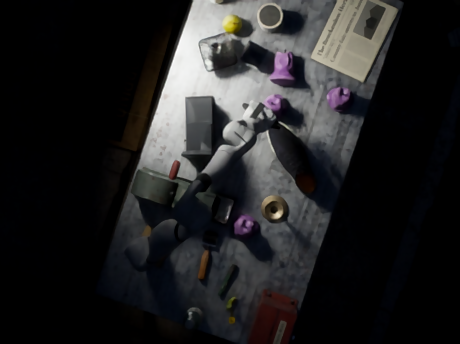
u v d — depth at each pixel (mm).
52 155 3901
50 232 3891
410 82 3799
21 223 3901
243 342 3039
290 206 3042
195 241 3062
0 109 3924
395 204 3788
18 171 3909
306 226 3036
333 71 3045
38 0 3926
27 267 3893
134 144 3840
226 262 3052
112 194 3876
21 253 3897
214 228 3058
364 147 3804
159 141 3081
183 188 2951
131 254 2733
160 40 3846
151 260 2671
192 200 2393
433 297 3764
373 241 3789
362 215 3796
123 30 3859
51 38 3917
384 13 3030
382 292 3782
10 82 3924
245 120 2628
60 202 3892
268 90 3059
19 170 3909
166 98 3084
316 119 3044
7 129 3919
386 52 3034
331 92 3024
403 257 3778
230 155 2502
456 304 3756
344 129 3036
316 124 3044
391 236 3785
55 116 3869
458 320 3753
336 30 3040
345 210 3802
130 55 3853
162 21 3857
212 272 3054
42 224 3894
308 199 3038
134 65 3851
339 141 3036
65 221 3888
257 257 3045
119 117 3848
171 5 3883
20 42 3730
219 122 3068
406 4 3809
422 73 3796
